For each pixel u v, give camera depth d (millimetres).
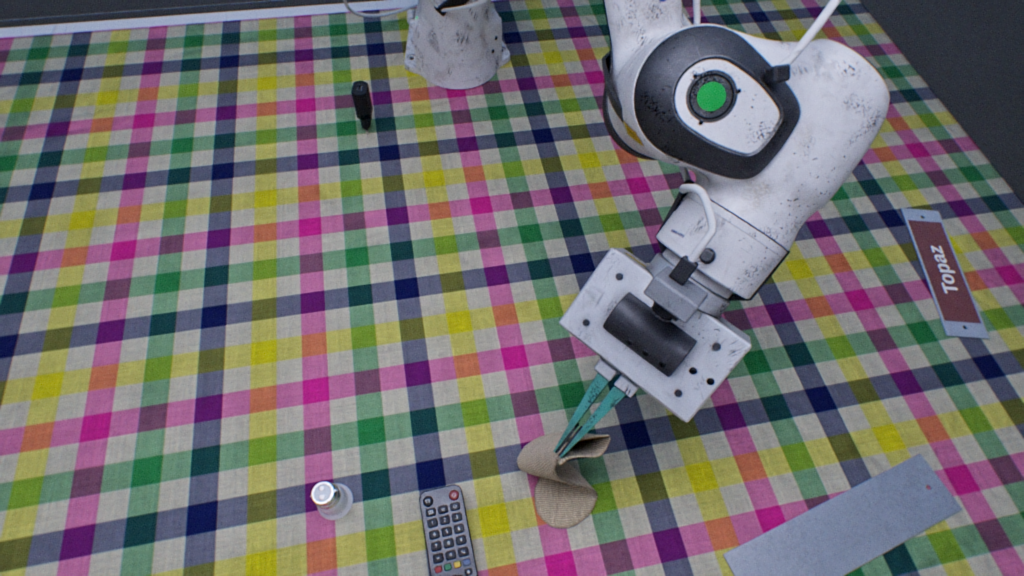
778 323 751
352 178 836
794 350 733
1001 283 802
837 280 790
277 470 626
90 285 727
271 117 888
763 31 1062
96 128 859
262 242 773
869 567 608
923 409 701
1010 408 708
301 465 630
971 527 634
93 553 576
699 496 635
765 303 766
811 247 817
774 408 692
